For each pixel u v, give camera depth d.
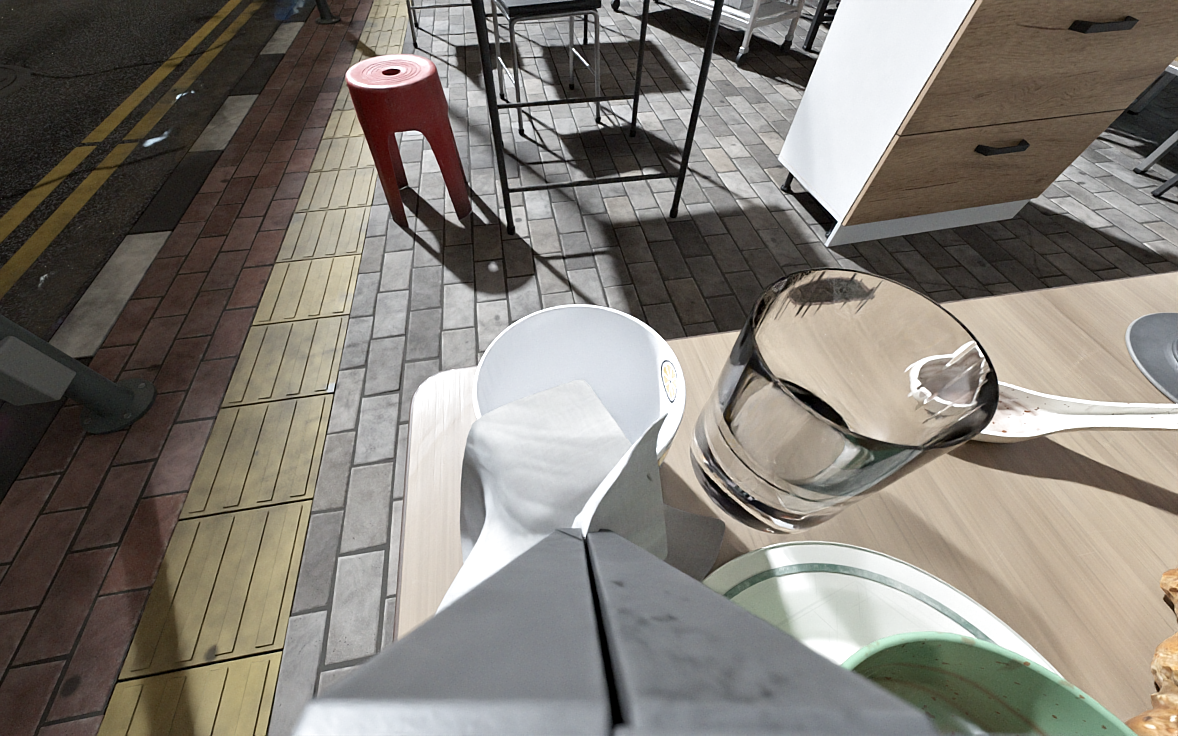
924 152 1.238
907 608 0.174
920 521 0.210
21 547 0.910
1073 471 0.226
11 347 0.862
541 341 0.191
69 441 1.055
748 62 2.520
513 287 1.384
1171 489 0.220
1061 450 0.233
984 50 1.026
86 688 0.767
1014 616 0.186
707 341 0.278
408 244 1.512
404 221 1.551
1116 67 1.148
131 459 1.027
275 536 0.924
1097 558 0.200
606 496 0.128
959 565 0.198
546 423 0.143
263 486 0.987
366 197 1.681
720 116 2.109
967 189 1.402
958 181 1.364
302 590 0.861
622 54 2.591
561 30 2.841
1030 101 1.175
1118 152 1.899
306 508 0.960
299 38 2.749
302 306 1.333
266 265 1.448
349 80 1.247
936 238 1.537
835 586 0.179
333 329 1.272
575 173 1.791
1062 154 1.369
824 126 1.420
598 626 0.058
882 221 1.460
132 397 1.105
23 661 0.790
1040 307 0.297
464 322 1.293
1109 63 1.133
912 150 1.222
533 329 0.182
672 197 1.687
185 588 0.864
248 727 0.734
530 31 2.834
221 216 1.607
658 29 2.855
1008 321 0.289
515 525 0.135
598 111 2.021
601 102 2.196
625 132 2.004
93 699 0.757
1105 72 1.153
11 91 2.253
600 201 1.670
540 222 1.588
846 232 1.465
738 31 2.836
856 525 0.209
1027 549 0.202
